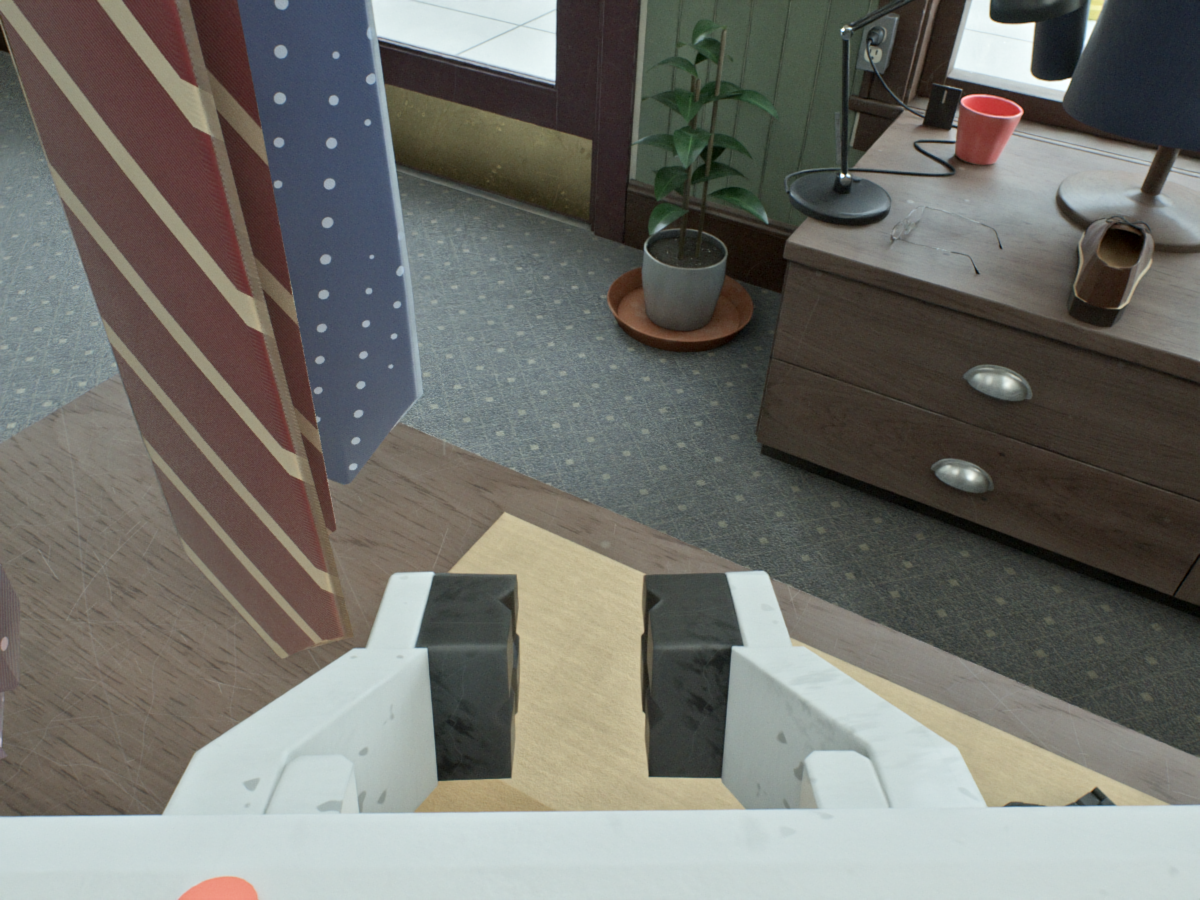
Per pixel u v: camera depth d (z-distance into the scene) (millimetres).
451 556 501
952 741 426
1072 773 417
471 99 2533
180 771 401
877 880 61
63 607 463
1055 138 1896
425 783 103
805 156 2156
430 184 2728
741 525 1746
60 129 237
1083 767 419
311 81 321
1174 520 1478
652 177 2378
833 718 88
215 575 347
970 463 1596
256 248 264
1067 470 1519
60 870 61
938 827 66
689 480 1831
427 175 2764
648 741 106
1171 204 1620
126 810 387
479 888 61
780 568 1670
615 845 64
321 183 344
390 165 356
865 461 1700
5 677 295
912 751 84
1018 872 62
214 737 414
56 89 228
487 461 558
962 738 427
